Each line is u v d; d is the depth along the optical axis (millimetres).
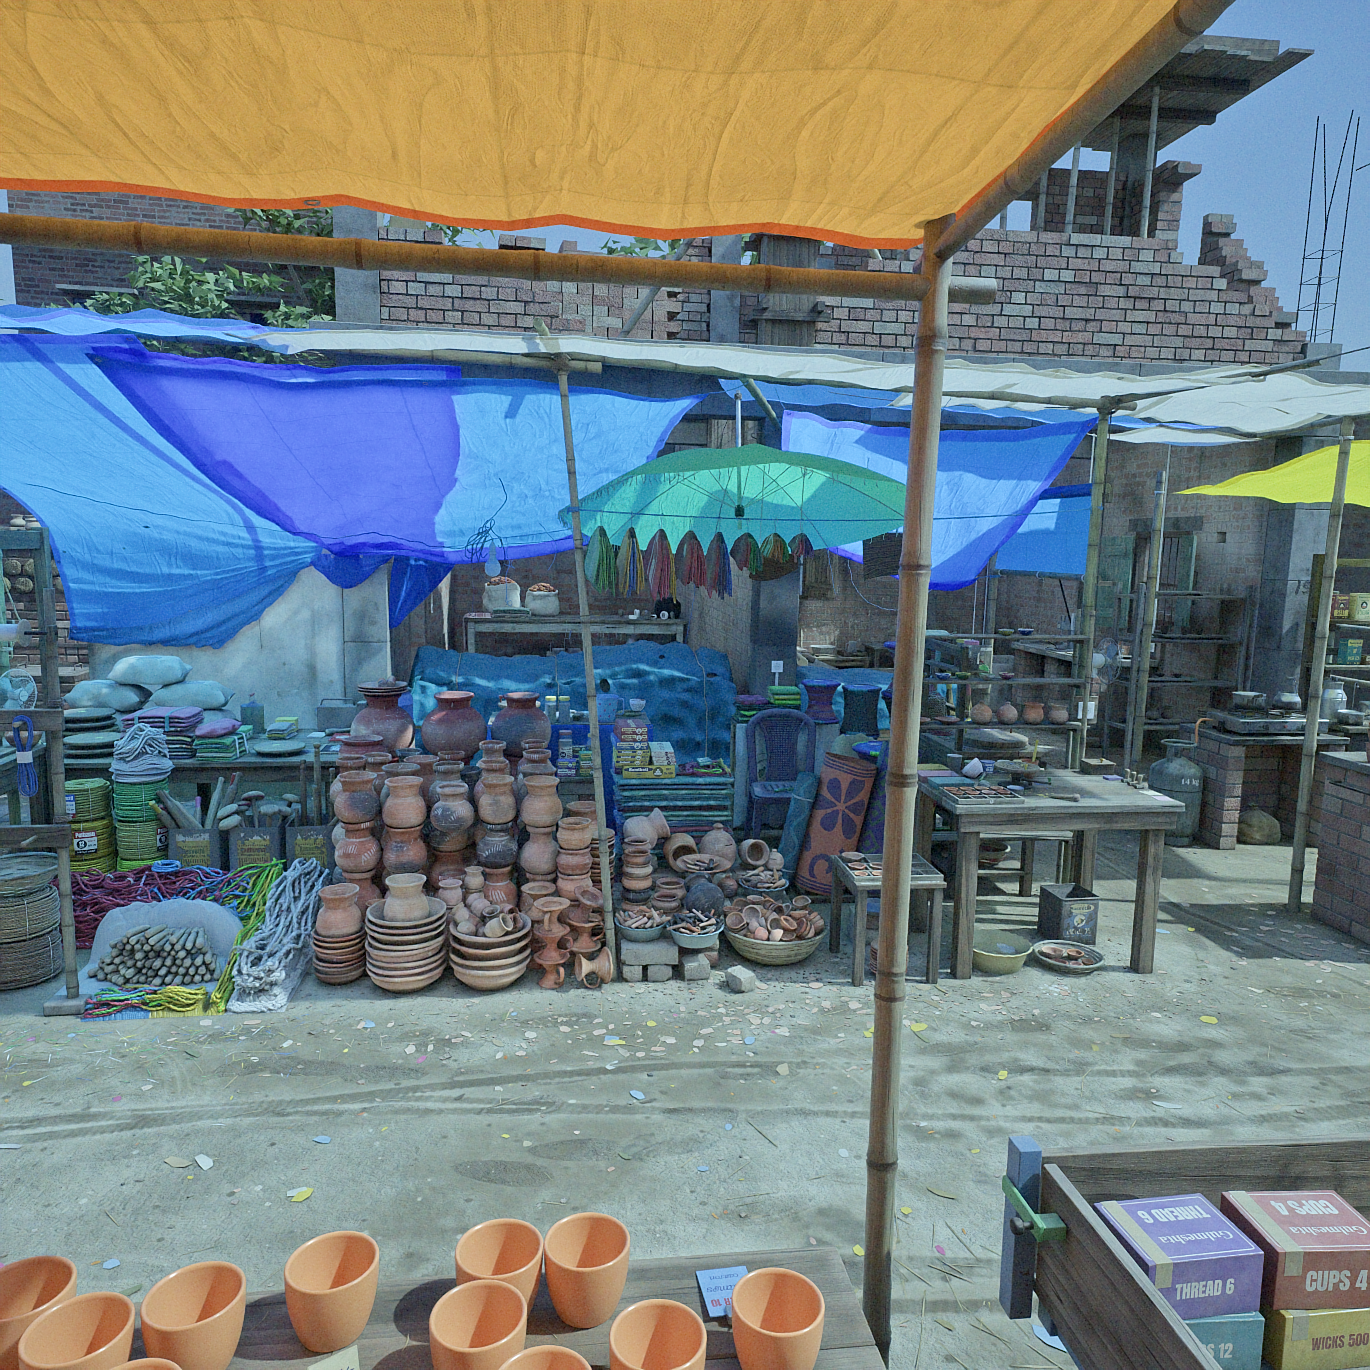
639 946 4347
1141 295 7634
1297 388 4178
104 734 5365
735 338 9969
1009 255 7468
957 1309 2540
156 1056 3662
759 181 1270
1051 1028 4024
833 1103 3444
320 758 5118
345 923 4204
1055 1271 1491
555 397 4326
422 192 1300
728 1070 3638
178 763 5147
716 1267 1536
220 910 4495
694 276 1361
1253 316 7786
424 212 1371
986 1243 2777
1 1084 3471
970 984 4406
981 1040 3908
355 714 6018
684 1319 1318
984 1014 4127
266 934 4232
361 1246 1441
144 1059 3641
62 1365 1219
